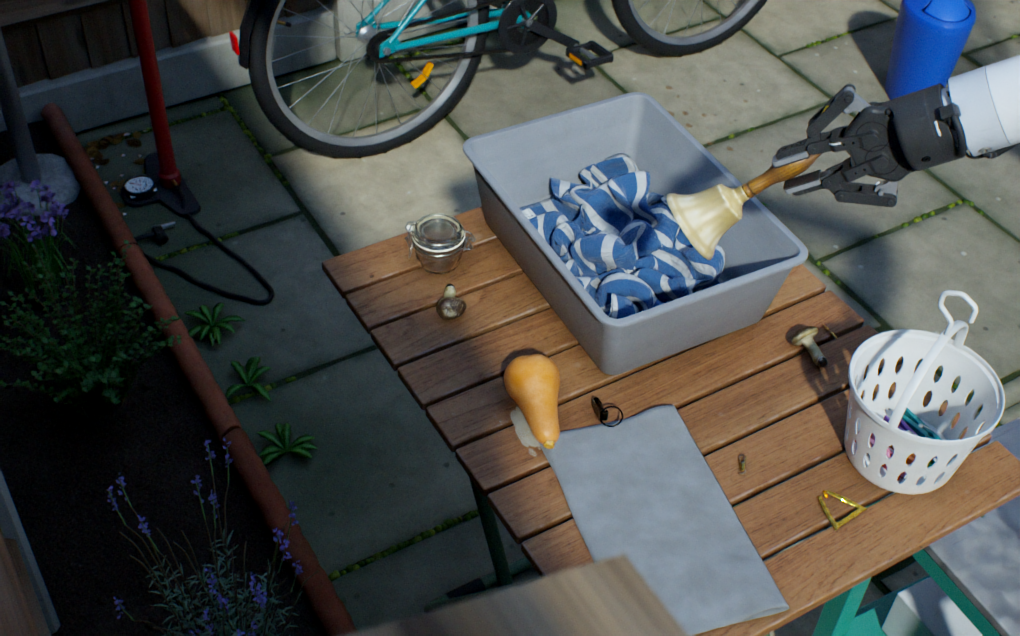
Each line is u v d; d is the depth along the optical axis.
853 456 1.479
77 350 2.187
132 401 2.363
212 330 2.581
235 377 2.521
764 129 3.182
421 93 3.255
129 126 3.112
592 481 1.460
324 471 2.356
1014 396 2.544
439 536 2.258
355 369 2.546
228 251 2.775
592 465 1.477
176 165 3.007
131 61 3.054
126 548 2.119
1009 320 2.704
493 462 1.479
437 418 1.526
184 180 2.948
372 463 2.374
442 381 1.570
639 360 1.580
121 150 3.041
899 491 1.459
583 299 1.500
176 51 3.091
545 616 0.374
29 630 0.973
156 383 2.391
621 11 3.196
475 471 1.469
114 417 2.319
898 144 1.220
